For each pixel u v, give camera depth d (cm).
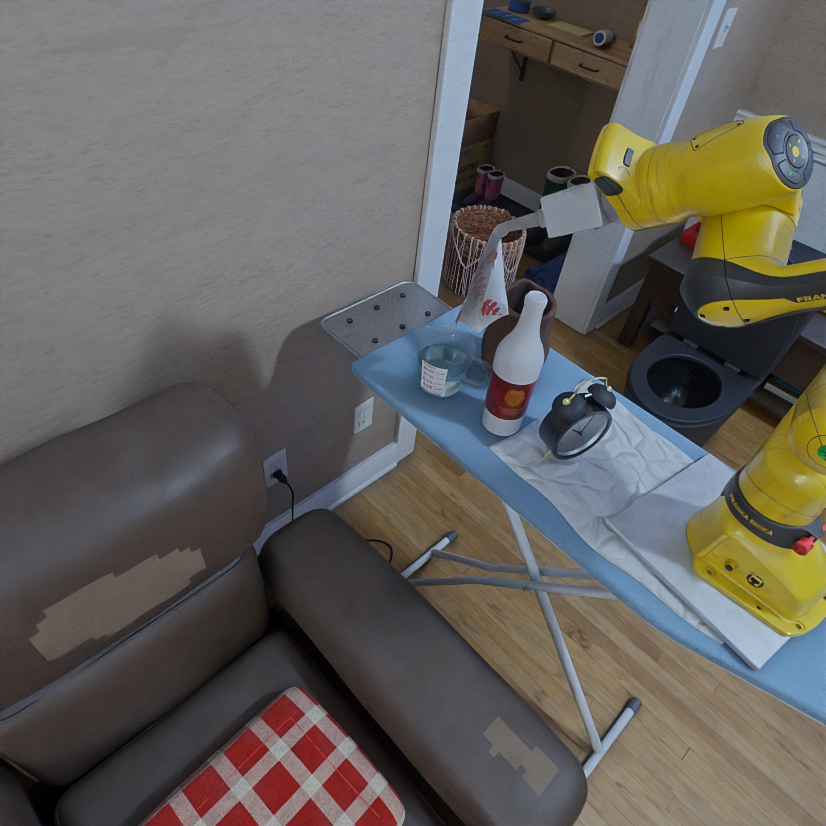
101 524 75.9
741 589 90.7
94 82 82.6
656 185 65.0
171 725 110.0
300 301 136.2
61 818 99.9
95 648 85.4
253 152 106.0
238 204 110.0
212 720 110.7
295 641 124.2
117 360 111.0
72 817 99.5
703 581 92.1
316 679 118.2
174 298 112.0
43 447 80.9
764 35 232.1
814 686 84.1
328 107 111.6
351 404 176.3
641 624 183.1
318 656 131.6
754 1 209.3
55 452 79.9
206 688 115.1
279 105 104.3
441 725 100.9
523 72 323.2
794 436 69.5
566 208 75.5
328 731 105.6
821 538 212.6
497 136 354.4
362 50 109.7
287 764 101.2
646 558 94.0
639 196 66.7
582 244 258.7
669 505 101.7
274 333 136.2
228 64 94.1
